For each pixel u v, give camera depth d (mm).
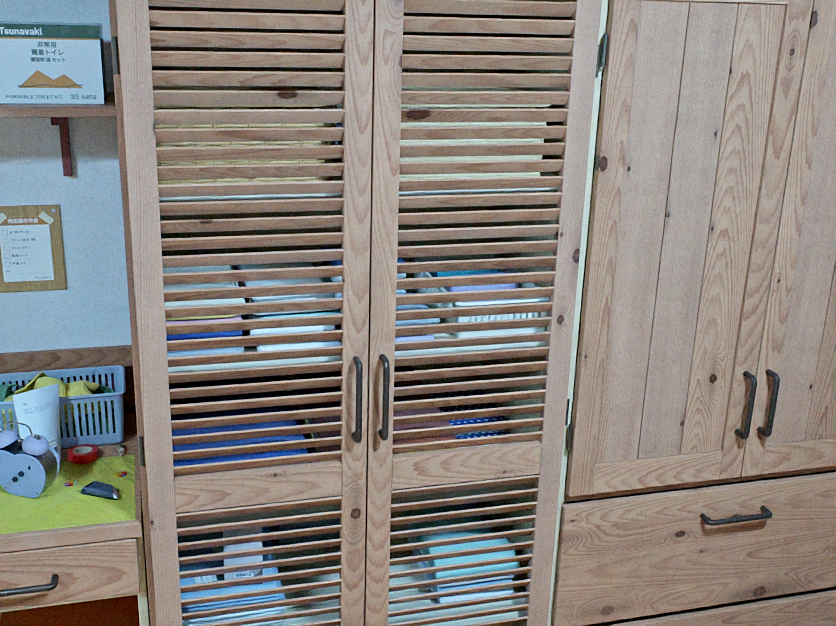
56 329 2255
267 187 1720
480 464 2019
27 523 1864
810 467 2267
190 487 1859
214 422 1837
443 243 2415
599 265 1944
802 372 2179
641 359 2051
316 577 2344
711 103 1905
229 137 1680
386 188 1774
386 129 1740
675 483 2174
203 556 1913
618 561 2203
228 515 1914
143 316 1729
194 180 1757
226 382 2281
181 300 1754
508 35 2231
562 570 2167
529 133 1825
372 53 1690
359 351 1863
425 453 1988
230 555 1933
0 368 2231
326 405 2181
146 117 1623
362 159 1745
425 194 1856
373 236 1797
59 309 2242
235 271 1749
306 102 1700
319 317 1819
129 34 1575
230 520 1965
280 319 1800
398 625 2094
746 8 1861
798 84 1936
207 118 1660
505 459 2032
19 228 2155
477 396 1966
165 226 1695
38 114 1859
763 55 1902
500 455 2026
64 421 2133
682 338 2063
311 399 1876
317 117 1709
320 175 1750
